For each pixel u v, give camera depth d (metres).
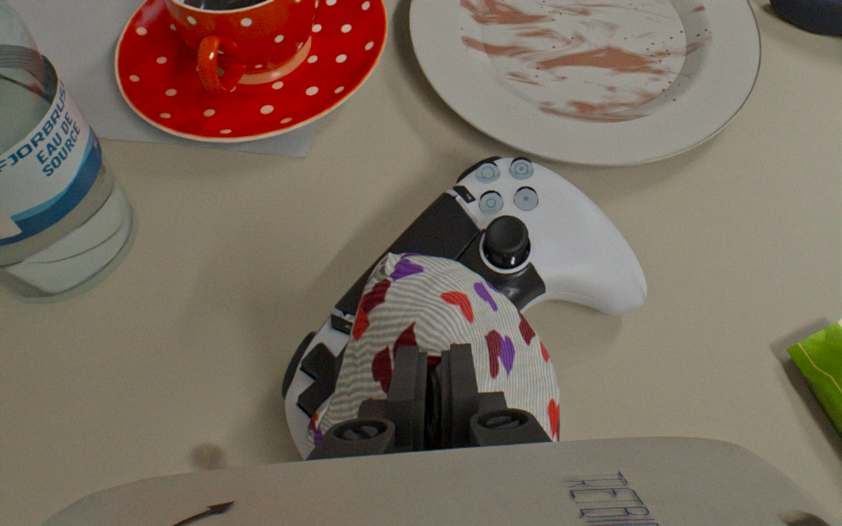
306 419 0.269
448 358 0.164
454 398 0.135
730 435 0.317
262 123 0.395
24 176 0.278
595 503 0.080
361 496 0.083
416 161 0.403
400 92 0.437
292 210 0.377
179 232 0.363
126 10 0.466
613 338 0.343
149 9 0.442
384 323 0.192
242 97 0.412
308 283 0.350
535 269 0.314
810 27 0.493
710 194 0.403
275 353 0.326
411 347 0.169
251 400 0.312
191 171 0.388
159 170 0.387
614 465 0.092
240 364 0.322
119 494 0.090
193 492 0.088
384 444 0.120
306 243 0.364
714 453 0.098
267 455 0.298
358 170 0.396
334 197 0.384
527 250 0.331
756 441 0.316
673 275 0.367
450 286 0.200
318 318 0.339
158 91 0.406
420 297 0.194
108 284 0.343
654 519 0.076
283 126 0.387
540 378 0.223
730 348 0.343
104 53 0.440
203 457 0.296
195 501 0.085
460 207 0.334
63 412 0.304
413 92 0.438
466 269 0.219
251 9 0.369
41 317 0.330
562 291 0.325
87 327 0.328
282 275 0.352
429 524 0.075
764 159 0.422
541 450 0.100
